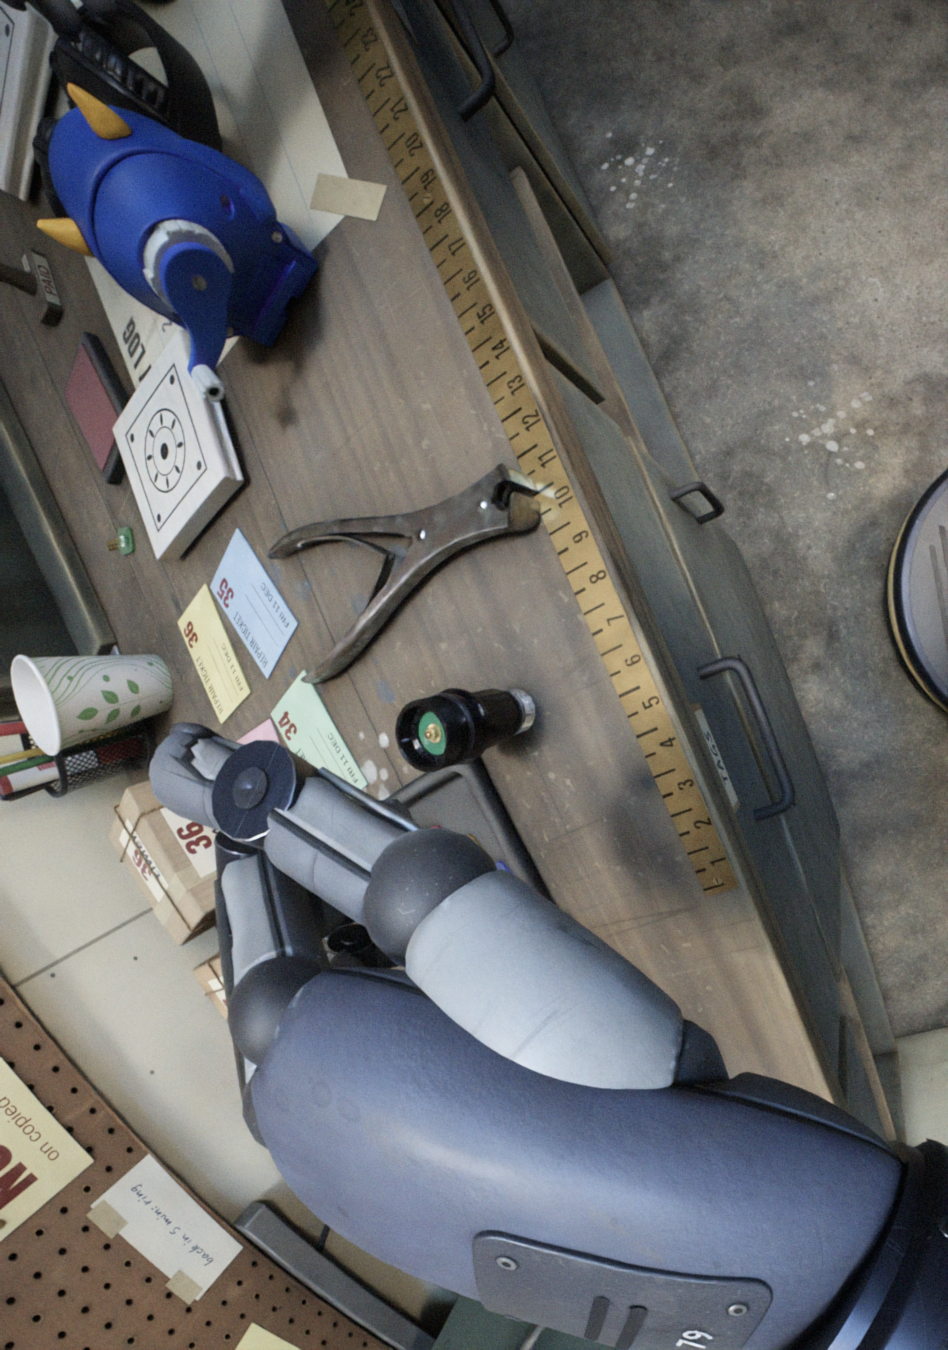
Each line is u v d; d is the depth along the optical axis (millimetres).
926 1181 72
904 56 372
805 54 389
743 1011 366
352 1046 53
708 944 343
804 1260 61
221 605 264
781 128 472
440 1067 56
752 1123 66
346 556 244
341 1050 53
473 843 74
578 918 350
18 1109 230
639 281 666
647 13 360
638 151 513
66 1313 216
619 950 358
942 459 792
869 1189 67
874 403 756
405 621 263
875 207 539
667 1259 57
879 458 813
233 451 202
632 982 72
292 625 268
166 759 58
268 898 68
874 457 814
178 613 271
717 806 304
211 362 140
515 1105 57
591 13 360
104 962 331
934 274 595
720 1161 61
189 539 232
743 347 728
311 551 243
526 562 240
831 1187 65
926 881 1253
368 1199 55
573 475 215
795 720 863
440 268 154
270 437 204
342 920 115
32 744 257
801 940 464
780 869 455
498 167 200
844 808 1200
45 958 280
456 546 227
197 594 260
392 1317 481
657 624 281
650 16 363
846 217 558
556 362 257
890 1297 57
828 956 595
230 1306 340
